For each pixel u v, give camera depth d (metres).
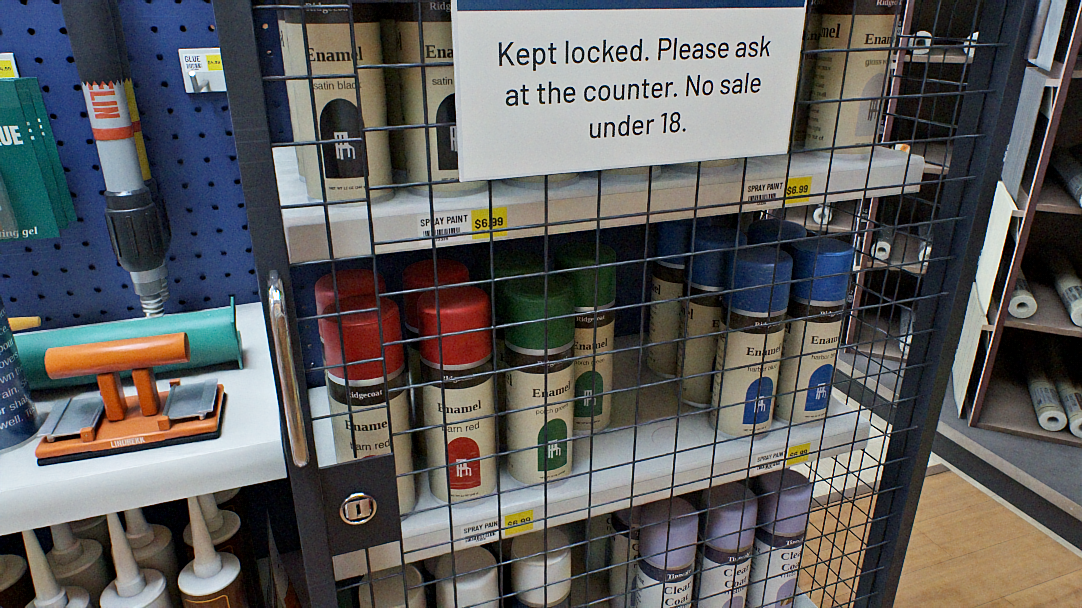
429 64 0.452
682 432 0.793
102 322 0.777
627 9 0.477
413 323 0.687
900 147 2.137
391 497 0.554
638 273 0.991
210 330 0.650
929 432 0.751
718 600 0.864
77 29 0.588
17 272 0.732
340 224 0.525
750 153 0.551
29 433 0.564
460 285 0.515
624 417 0.821
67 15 0.585
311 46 0.494
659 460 0.745
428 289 0.507
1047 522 1.792
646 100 0.505
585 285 0.723
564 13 0.463
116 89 0.616
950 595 1.596
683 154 0.531
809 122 0.705
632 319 1.016
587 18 0.470
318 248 0.526
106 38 0.600
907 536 0.806
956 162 0.667
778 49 0.526
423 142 0.547
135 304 0.782
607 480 0.715
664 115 0.514
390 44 0.589
